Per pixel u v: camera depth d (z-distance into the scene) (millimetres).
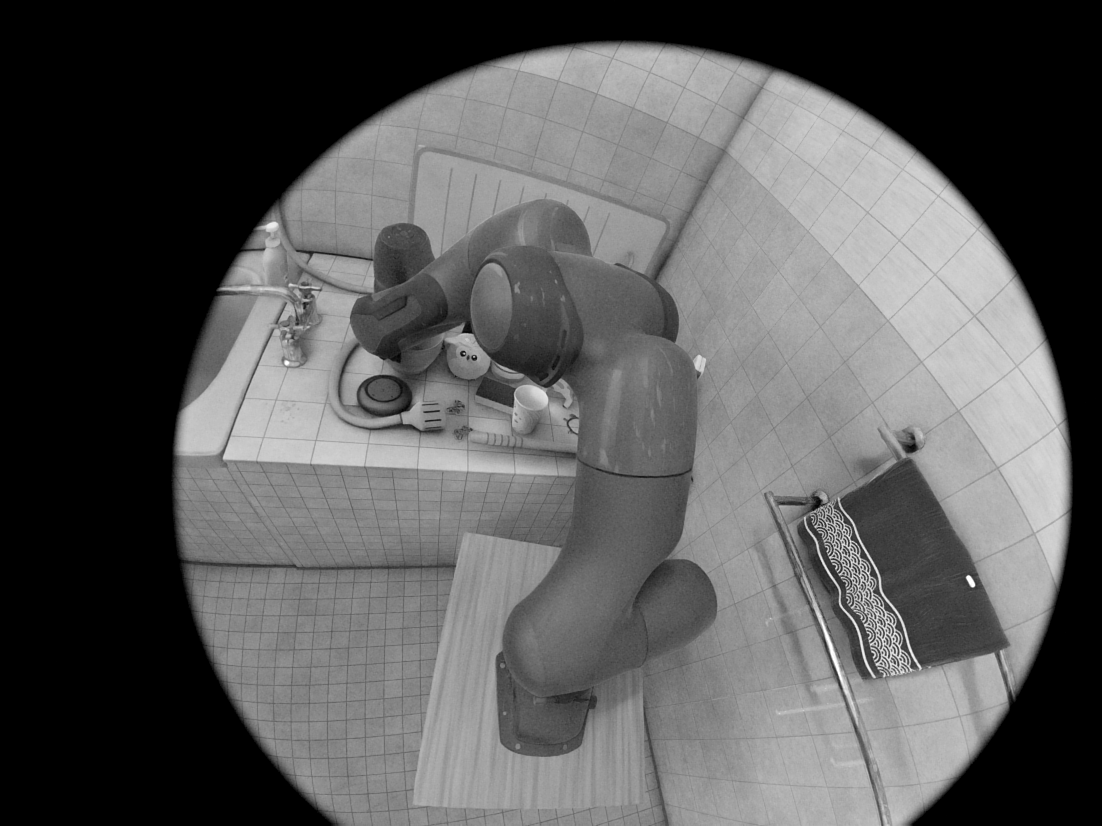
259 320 830
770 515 866
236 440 676
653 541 341
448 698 596
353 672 1047
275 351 809
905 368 603
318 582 1129
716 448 1043
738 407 972
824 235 742
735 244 992
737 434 972
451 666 623
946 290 535
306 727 918
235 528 878
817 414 764
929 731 525
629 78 823
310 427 758
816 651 736
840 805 641
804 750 735
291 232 943
